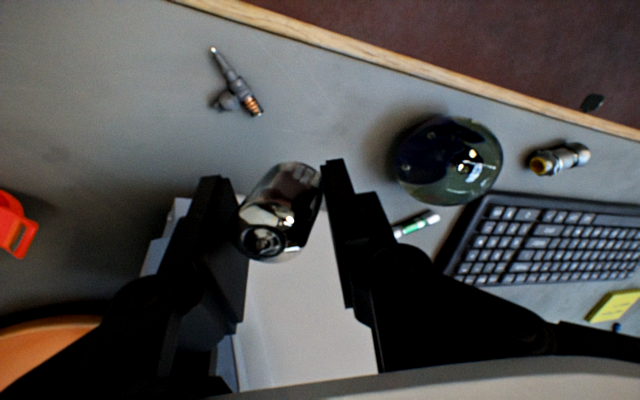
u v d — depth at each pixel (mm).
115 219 236
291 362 130
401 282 61
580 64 1449
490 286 408
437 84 257
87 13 173
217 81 208
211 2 185
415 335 52
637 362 53
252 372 119
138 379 51
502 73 1351
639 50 1508
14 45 171
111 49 183
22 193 209
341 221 74
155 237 253
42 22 170
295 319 153
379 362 70
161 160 223
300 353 136
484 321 58
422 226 320
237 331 134
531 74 1398
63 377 58
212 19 190
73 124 197
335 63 224
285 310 156
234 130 228
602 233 418
